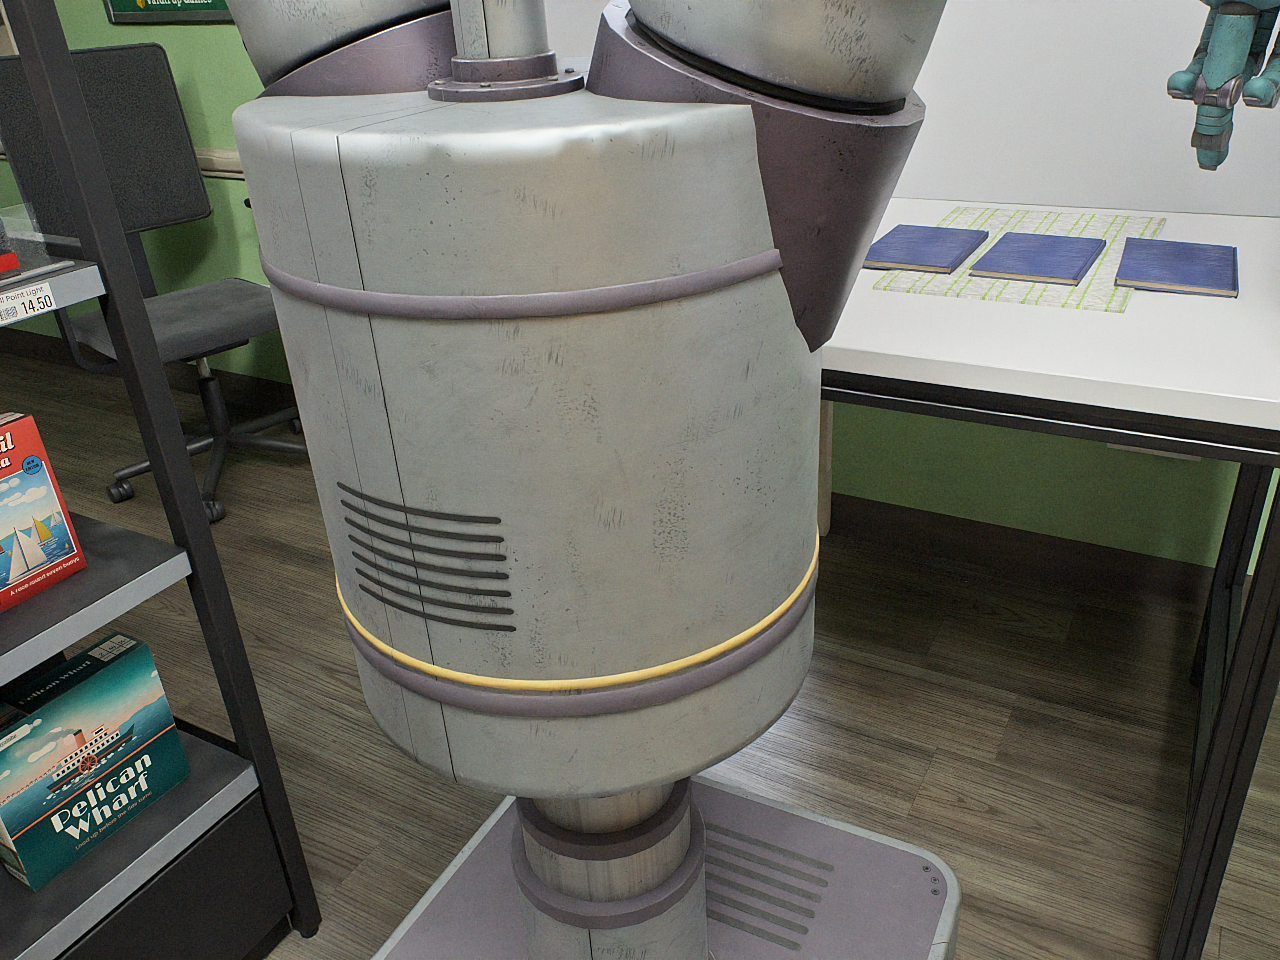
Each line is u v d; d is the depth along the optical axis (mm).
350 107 563
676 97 511
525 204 477
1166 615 1987
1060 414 1058
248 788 1274
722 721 657
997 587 2099
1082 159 1570
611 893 833
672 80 509
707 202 503
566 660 599
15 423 1014
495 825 1225
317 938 1435
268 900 1345
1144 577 2016
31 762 1080
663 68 510
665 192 490
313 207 509
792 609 677
